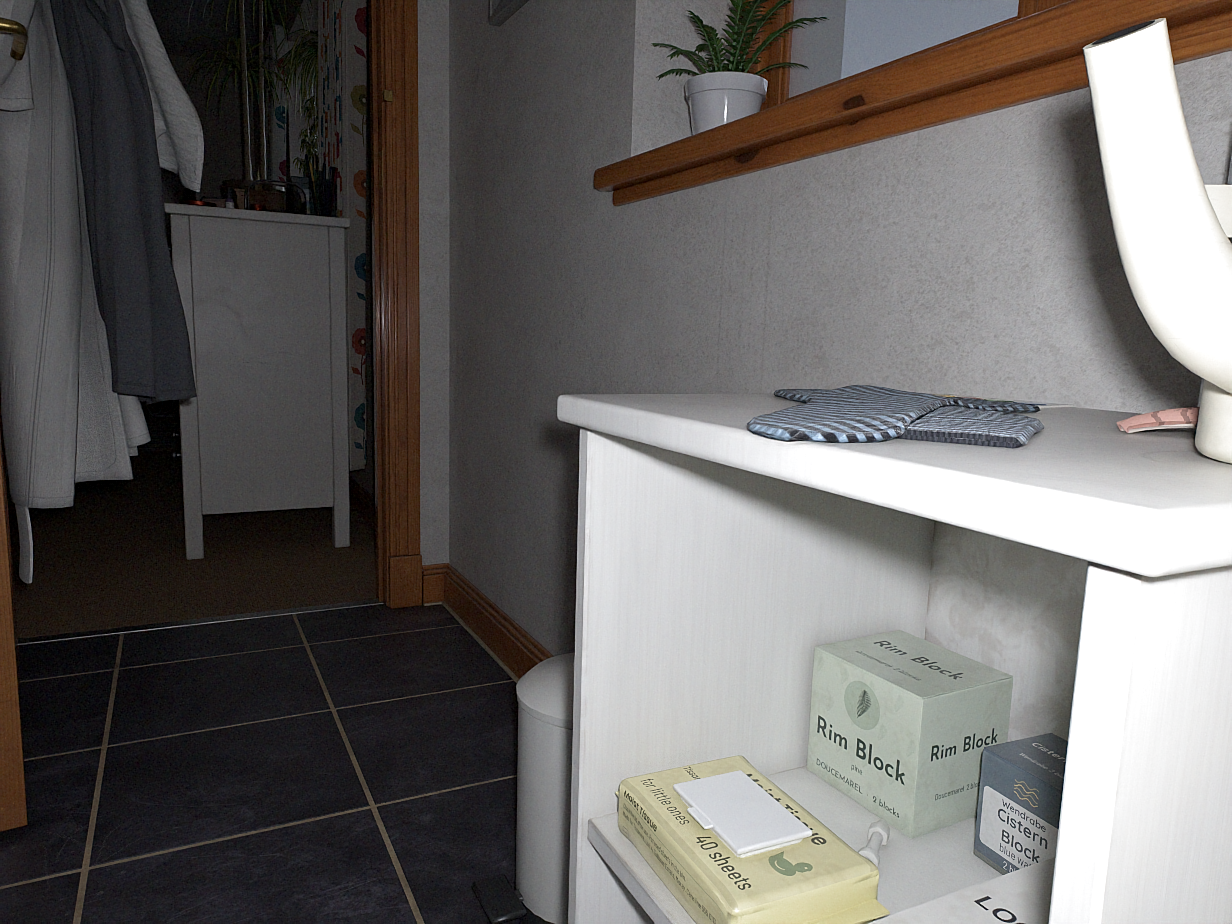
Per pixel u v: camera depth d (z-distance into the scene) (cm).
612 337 128.7
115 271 121.6
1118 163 25.7
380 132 192.7
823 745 66.1
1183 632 25.7
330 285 248.8
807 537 65.5
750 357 98.1
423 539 208.9
